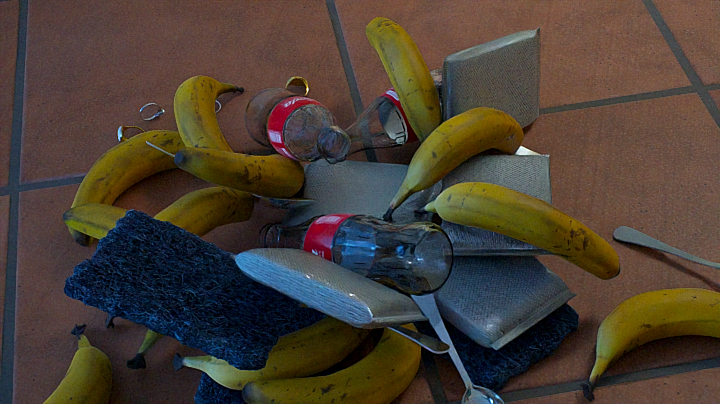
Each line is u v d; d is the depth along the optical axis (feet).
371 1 4.196
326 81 3.884
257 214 3.462
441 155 3.210
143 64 3.992
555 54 3.938
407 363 2.927
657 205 3.414
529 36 3.539
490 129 3.292
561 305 3.045
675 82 3.810
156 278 2.875
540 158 3.311
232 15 4.169
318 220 3.144
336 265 3.003
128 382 3.048
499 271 3.090
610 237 3.332
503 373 2.962
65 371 3.083
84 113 3.822
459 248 3.084
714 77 3.816
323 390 2.816
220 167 3.132
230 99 3.840
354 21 4.116
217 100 3.839
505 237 3.075
